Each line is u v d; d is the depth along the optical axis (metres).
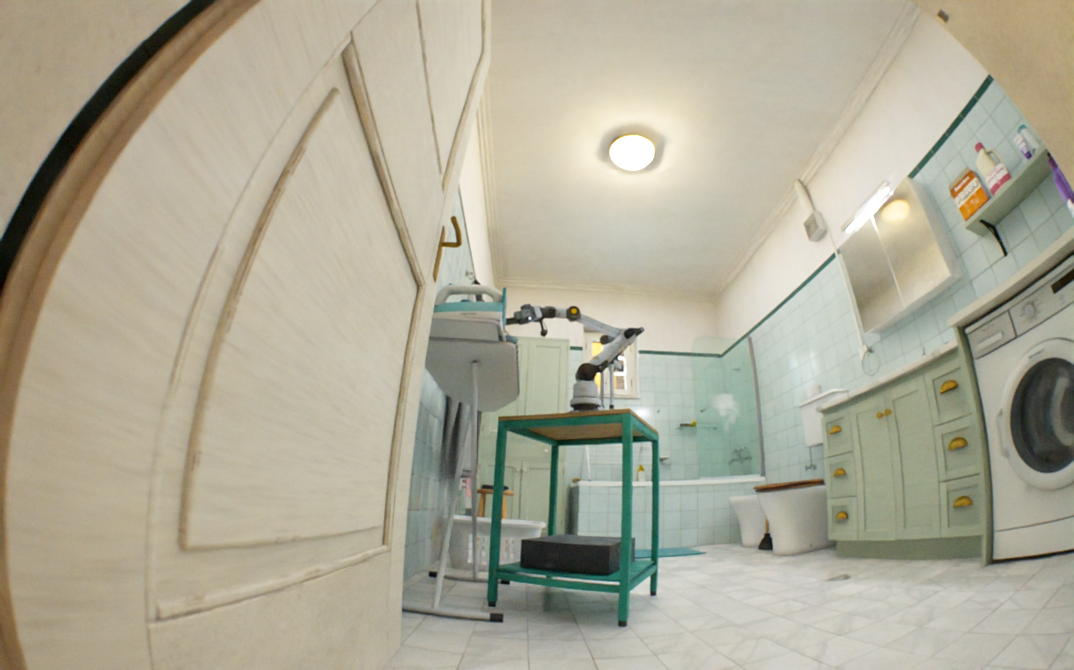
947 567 0.804
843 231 2.339
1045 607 0.216
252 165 0.261
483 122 2.548
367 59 0.426
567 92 2.339
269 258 0.321
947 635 0.392
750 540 2.548
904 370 1.300
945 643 0.367
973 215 1.085
